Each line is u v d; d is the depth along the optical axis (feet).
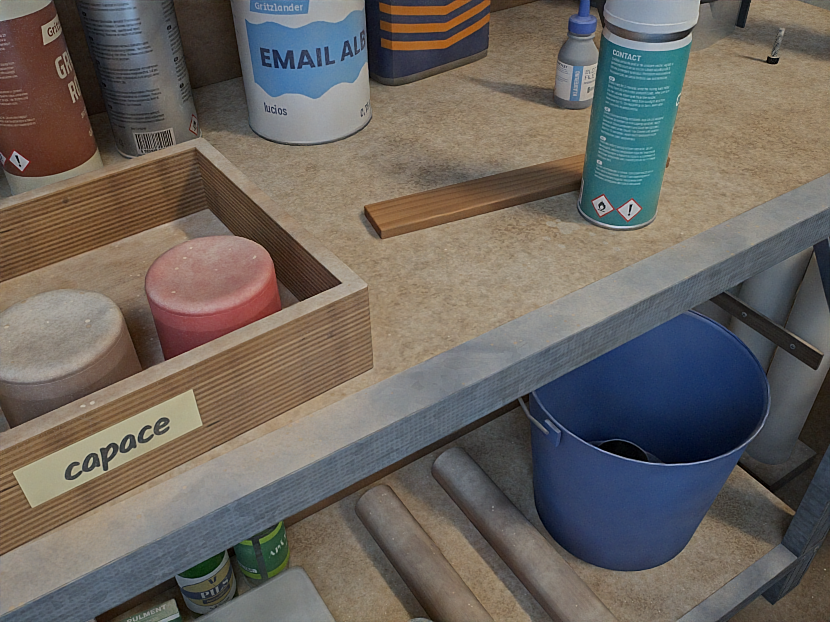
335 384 1.286
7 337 1.114
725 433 3.333
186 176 1.598
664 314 1.526
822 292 3.434
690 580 3.326
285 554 3.265
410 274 1.529
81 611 1.065
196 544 1.122
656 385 3.640
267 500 1.158
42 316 1.148
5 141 1.646
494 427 4.008
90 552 1.059
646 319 1.497
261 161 1.884
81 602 1.055
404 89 2.185
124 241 1.581
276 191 1.776
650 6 1.340
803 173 1.799
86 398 1.032
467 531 3.534
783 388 3.819
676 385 3.572
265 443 1.202
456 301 1.462
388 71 2.167
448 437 3.898
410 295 1.478
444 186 1.731
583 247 1.588
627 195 1.576
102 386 1.113
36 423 0.999
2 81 1.556
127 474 1.115
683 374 3.522
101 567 1.041
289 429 1.223
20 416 1.102
